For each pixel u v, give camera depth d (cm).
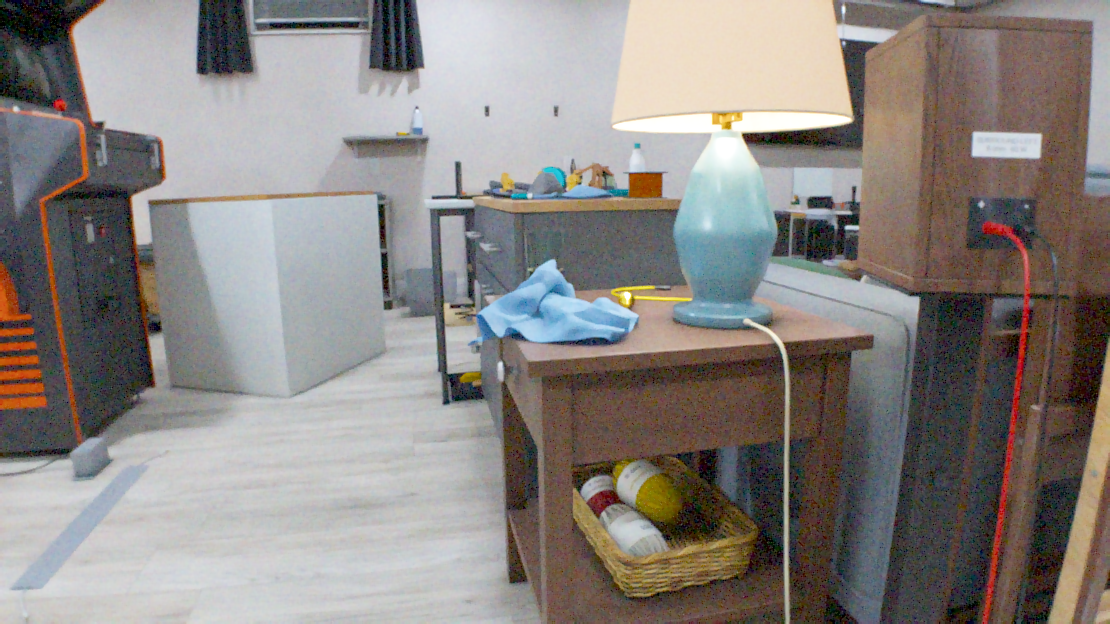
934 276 54.9
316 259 260.5
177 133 412.2
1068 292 53.0
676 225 93.7
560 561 84.3
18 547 136.3
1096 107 413.4
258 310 242.9
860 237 71.2
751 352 82.0
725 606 93.6
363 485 172.8
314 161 435.3
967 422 63.1
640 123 103.5
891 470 91.4
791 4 75.3
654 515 103.5
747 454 132.3
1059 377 73.8
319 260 262.5
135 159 209.7
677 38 78.1
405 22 428.4
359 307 293.5
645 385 82.6
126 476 174.9
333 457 191.2
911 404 67.6
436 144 450.6
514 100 456.1
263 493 167.6
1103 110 408.4
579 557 107.9
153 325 365.3
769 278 123.9
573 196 139.4
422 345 328.6
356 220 287.8
